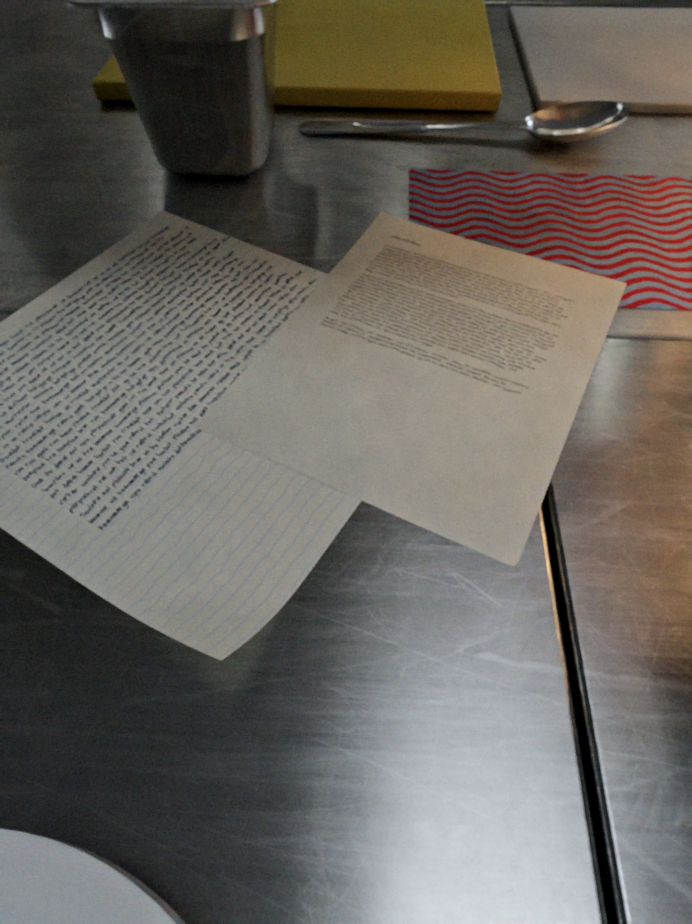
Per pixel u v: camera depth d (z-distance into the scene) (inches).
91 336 17.09
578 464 14.27
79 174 22.60
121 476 14.12
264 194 21.66
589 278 18.48
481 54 26.99
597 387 15.78
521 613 12.04
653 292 18.08
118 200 21.48
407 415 15.18
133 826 9.88
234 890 9.35
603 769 10.34
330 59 26.77
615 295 17.97
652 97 25.18
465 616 12.01
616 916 9.23
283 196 21.57
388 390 15.70
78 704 11.04
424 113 25.47
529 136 24.17
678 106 24.95
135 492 13.85
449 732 10.71
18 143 24.11
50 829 9.86
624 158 23.05
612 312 17.51
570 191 21.57
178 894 9.32
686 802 10.03
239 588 12.35
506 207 20.96
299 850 9.66
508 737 10.66
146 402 15.54
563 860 9.56
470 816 9.93
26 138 24.36
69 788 10.22
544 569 12.62
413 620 11.97
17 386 15.92
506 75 27.76
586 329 17.11
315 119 25.20
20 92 27.01
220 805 10.05
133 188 21.97
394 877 9.44
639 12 31.29
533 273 18.65
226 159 21.21
